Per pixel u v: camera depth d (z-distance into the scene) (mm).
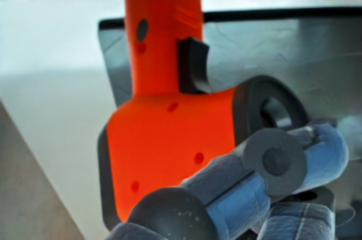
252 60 474
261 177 169
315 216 184
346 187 757
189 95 300
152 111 302
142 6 326
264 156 170
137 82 321
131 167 305
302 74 499
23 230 1616
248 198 167
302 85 516
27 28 414
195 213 160
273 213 186
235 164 168
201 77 316
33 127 556
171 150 288
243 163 168
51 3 392
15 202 1634
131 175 304
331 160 179
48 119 545
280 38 447
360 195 788
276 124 287
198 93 308
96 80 491
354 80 513
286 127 286
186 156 282
